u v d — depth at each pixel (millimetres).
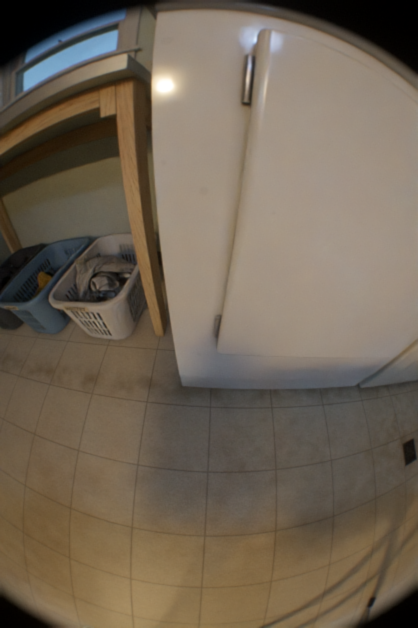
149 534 370
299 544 336
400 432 544
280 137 108
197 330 393
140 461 524
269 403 668
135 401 651
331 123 83
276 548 338
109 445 544
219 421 625
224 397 680
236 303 285
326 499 433
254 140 116
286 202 161
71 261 748
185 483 492
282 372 543
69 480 440
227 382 615
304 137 103
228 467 529
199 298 321
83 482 447
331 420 619
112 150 592
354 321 300
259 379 591
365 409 635
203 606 179
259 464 534
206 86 84
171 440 577
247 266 231
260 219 180
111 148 583
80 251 800
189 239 235
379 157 92
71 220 873
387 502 358
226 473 516
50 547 241
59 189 703
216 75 72
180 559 319
